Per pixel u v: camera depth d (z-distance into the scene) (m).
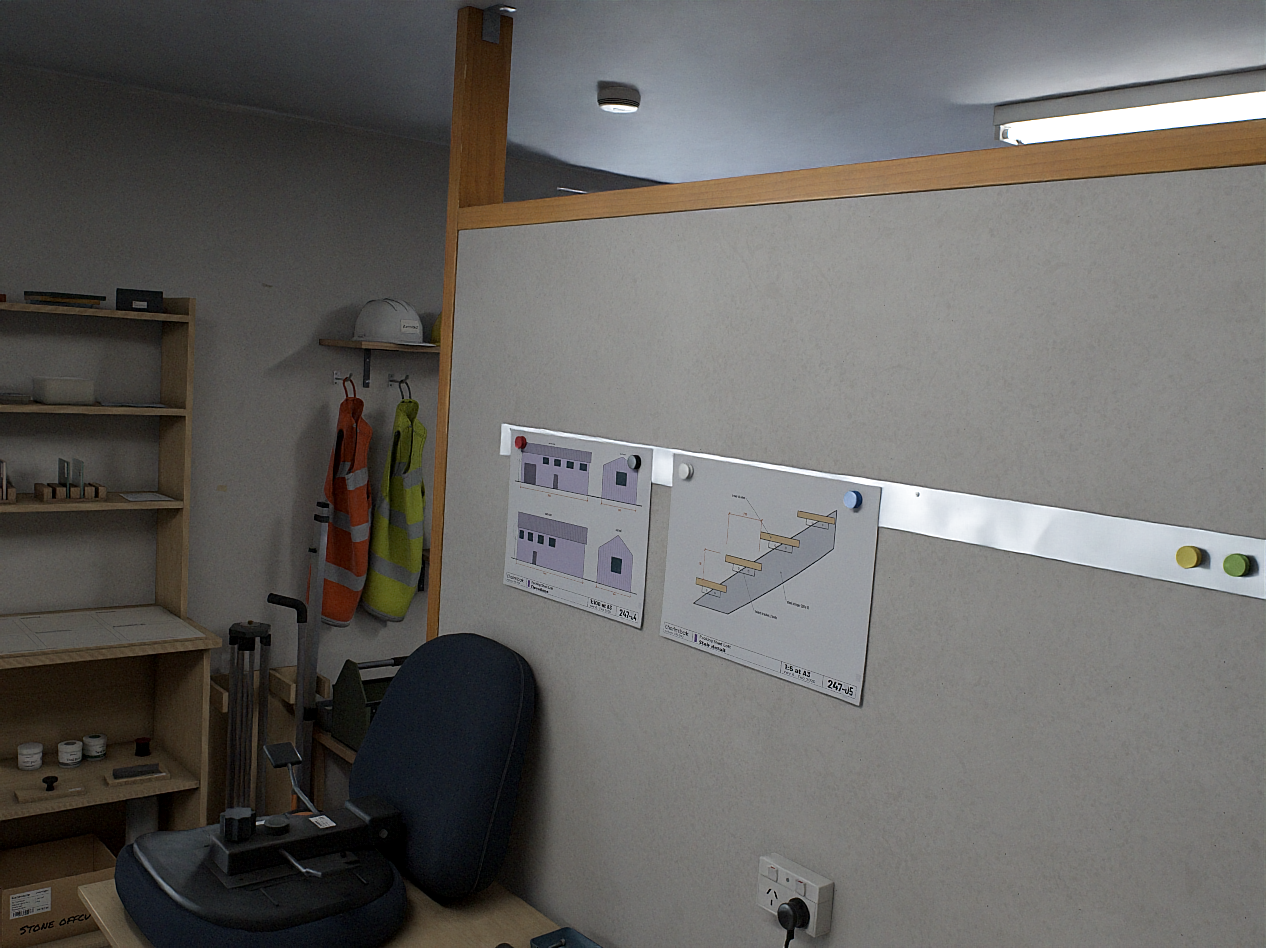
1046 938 1.384
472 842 2.043
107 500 3.248
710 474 1.822
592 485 2.056
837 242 1.622
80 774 3.239
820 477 1.646
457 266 2.409
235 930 1.797
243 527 3.702
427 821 2.109
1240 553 1.204
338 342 3.670
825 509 1.640
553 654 2.161
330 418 3.841
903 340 1.537
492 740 2.065
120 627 3.194
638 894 1.977
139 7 2.521
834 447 1.631
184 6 2.492
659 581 1.925
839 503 1.620
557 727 2.154
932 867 1.511
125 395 3.433
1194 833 1.246
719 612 1.809
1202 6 2.059
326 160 3.729
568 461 2.110
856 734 1.606
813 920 1.628
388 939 1.995
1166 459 1.266
